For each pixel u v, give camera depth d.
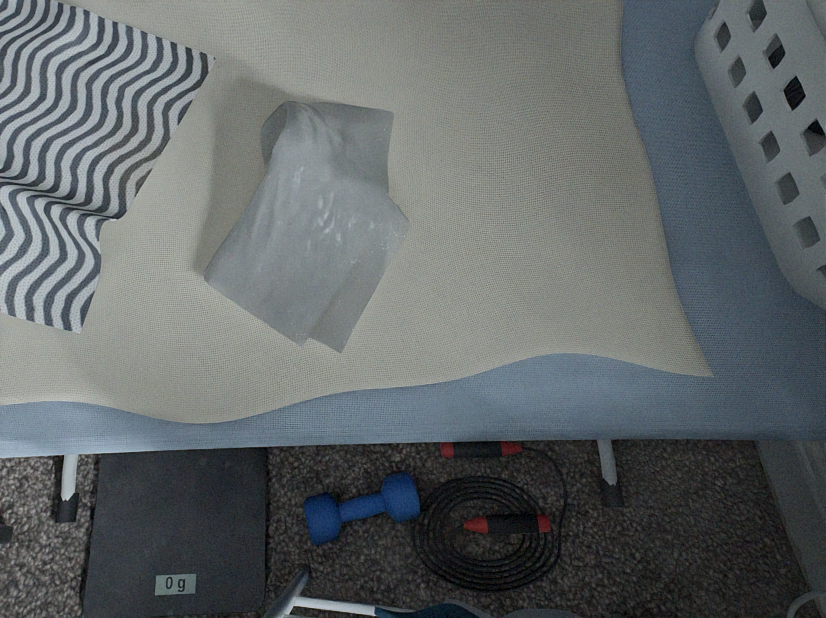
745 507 1.232
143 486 1.234
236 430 0.451
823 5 0.404
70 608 1.184
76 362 0.470
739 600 1.181
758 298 0.482
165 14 0.590
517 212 0.510
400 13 0.588
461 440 0.454
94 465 1.272
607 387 0.458
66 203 0.500
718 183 0.518
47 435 0.452
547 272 0.491
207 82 0.562
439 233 0.504
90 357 0.471
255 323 0.478
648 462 1.260
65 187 0.520
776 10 0.455
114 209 0.512
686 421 0.450
